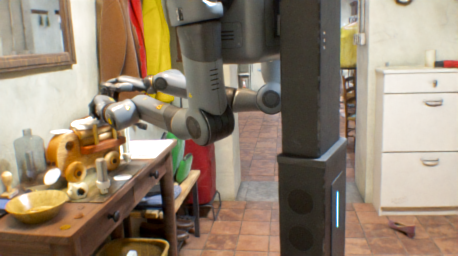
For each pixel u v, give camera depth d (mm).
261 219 2750
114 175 1304
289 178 875
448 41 2638
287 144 877
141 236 2234
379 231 2498
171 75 1203
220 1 797
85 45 1713
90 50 1757
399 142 2580
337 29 918
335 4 890
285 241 910
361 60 2992
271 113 1143
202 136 823
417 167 2593
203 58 772
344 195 1015
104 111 1129
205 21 755
